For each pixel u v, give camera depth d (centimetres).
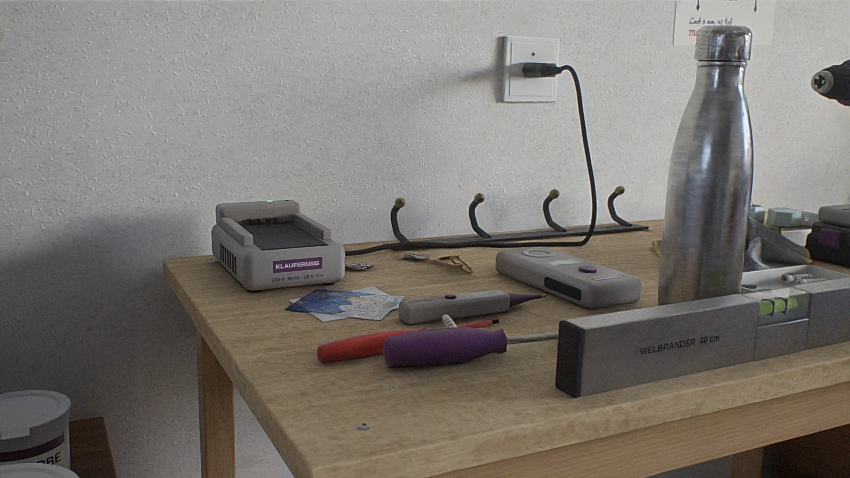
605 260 94.7
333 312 71.5
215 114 92.1
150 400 95.4
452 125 106.2
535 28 108.9
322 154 98.8
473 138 108.0
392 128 102.4
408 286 81.2
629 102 118.7
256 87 93.5
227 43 91.1
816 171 150.0
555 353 63.0
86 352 91.0
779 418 65.7
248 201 95.9
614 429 53.8
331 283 80.9
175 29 88.3
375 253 95.2
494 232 109.3
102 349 91.7
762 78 129.9
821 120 147.8
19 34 81.7
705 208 67.4
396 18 99.6
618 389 56.2
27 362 88.3
